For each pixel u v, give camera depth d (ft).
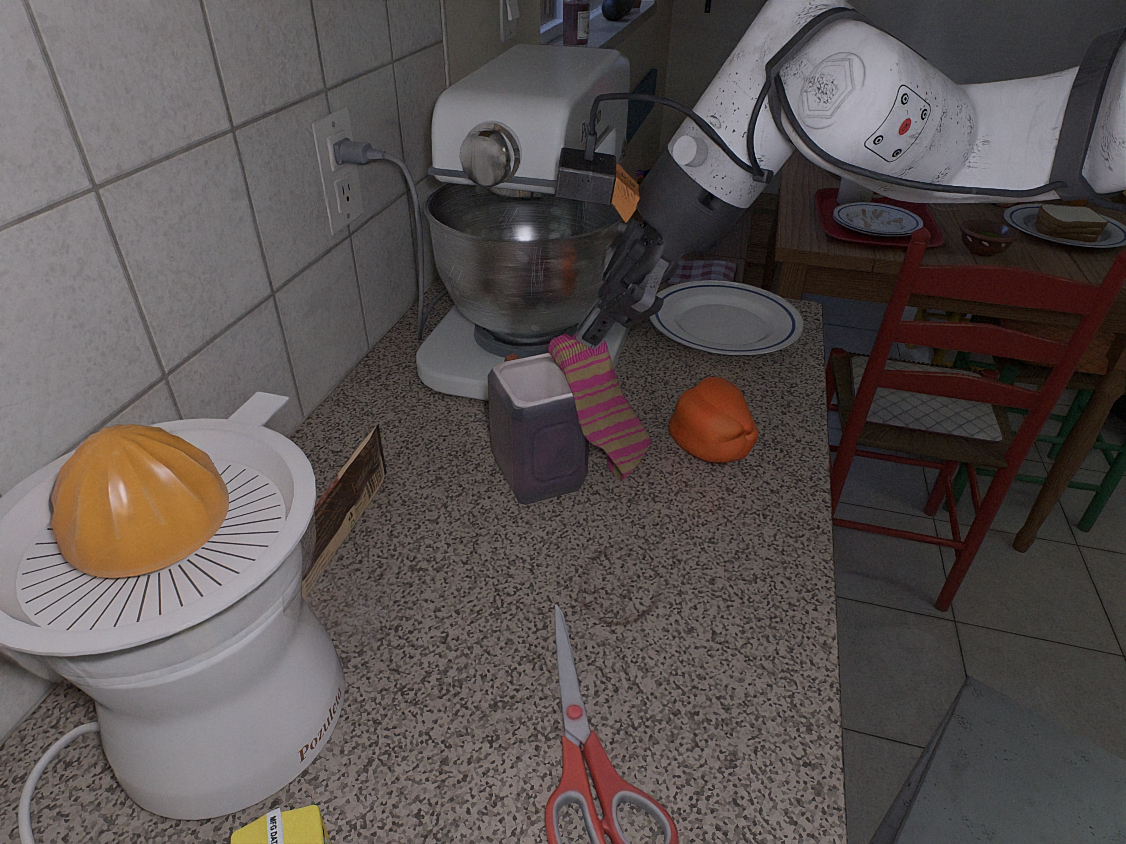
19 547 1.255
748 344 2.919
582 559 2.041
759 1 9.250
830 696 1.704
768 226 9.526
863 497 6.626
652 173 1.732
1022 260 4.930
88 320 1.620
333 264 2.563
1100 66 1.213
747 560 2.045
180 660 1.195
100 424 1.699
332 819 1.467
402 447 2.434
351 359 2.801
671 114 10.311
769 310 3.158
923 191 1.520
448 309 3.225
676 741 1.610
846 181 5.576
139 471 1.140
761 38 1.490
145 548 1.154
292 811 1.148
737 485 2.301
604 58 2.542
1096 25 8.502
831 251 5.012
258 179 2.097
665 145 10.578
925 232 3.973
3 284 1.417
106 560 1.143
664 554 2.060
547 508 2.205
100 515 1.126
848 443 4.979
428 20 2.948
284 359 2.371
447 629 1.844
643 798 1.473
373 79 2.615
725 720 1.652
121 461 1.133
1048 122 1.365
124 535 1.128
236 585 1.136
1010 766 2.179
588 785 1.498
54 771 1.539
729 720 1.652
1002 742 2.240
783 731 1.632
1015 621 5.522
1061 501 6.616
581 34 5.646
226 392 2.118
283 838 1.111
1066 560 6.033
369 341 2.919
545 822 1.444
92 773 1.536
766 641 1.826
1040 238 5.246
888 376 4.610
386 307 3.013
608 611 1.896
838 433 7.399
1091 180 1.239
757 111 1.439
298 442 2.449
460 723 1.638
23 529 1.275
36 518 1.303
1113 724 4.849
